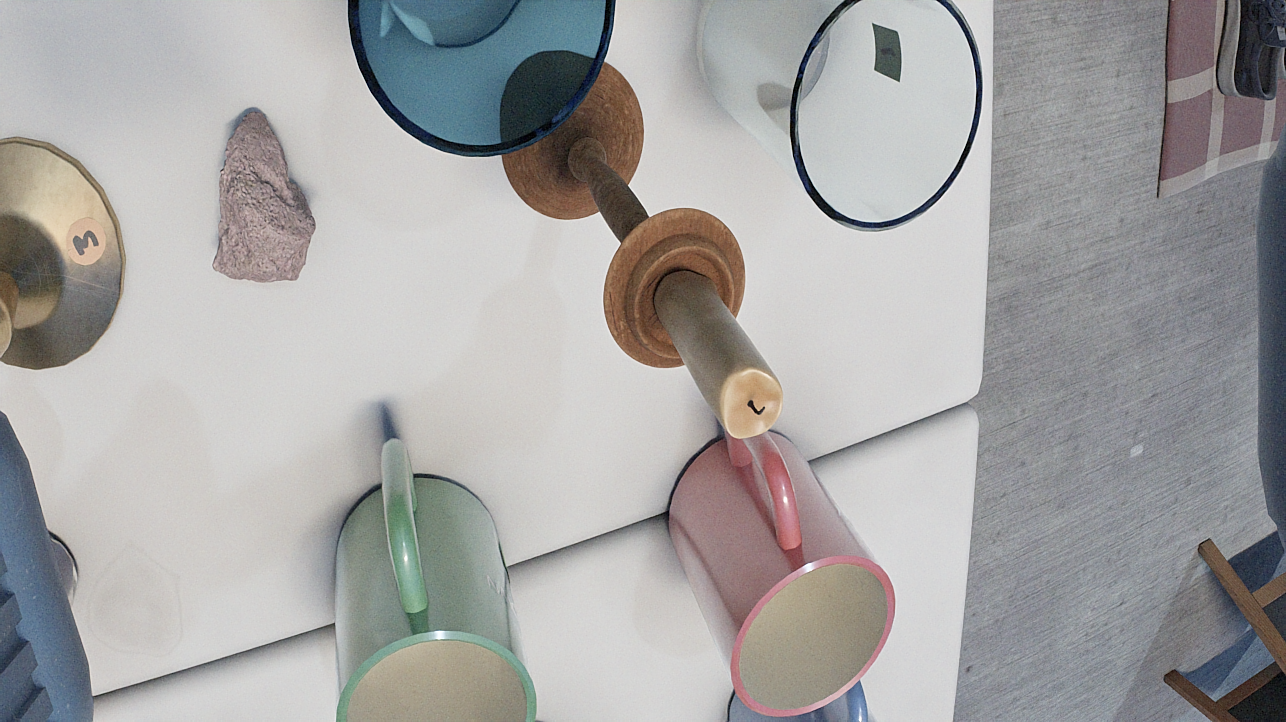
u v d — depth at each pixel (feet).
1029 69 4.205
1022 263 4.691
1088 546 5.943
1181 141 4.675
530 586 1.449
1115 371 5.297
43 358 1.024
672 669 1.623
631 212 0.899
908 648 1.819
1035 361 5.022
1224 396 5.820
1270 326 0.282
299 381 1.180
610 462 1.392
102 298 1.022
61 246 0.961
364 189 1.105
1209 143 4.754
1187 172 4.786
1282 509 0.287
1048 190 4.547
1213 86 4.601
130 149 0.986
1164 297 5.184
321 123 1.054
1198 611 6.934
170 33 0.949
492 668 1.273
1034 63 4.200
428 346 1.220
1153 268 5.048
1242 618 7.322
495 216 1.176
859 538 1.268
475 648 1.325
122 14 0.921
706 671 1.653
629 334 0.791
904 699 1.891
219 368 1.135
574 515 1.412
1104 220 4.762
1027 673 6.344
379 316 1.180
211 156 1.024
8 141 0.916
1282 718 6.317
